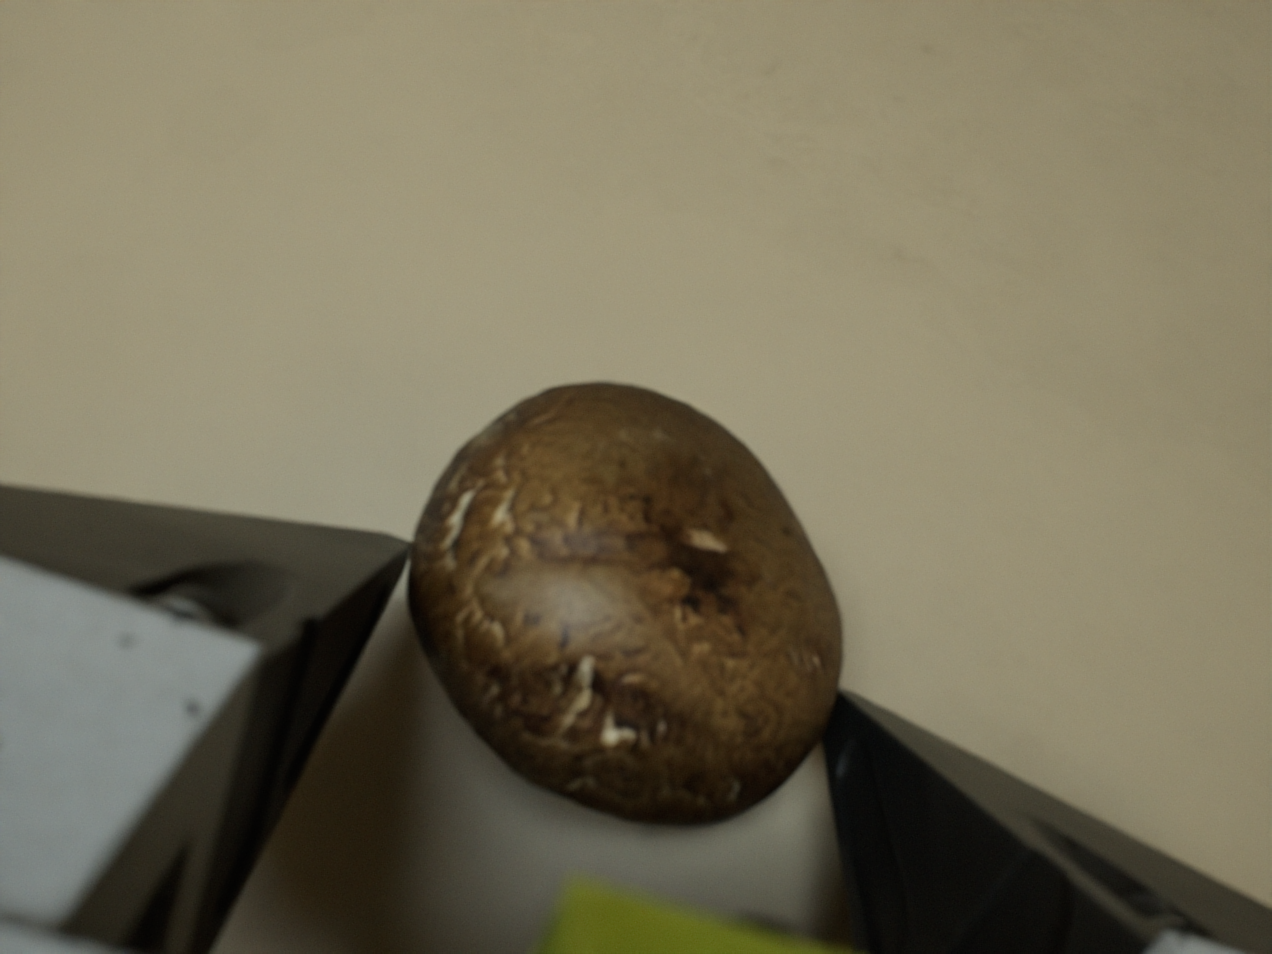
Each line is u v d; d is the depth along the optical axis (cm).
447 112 16.8
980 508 14.5
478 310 15.2
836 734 11.5
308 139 16.3
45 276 14.7
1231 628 14.1
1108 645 13.8
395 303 15.1
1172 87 18.8
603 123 17.0
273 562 7.6
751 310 15.7
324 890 11.6
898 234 16.6
